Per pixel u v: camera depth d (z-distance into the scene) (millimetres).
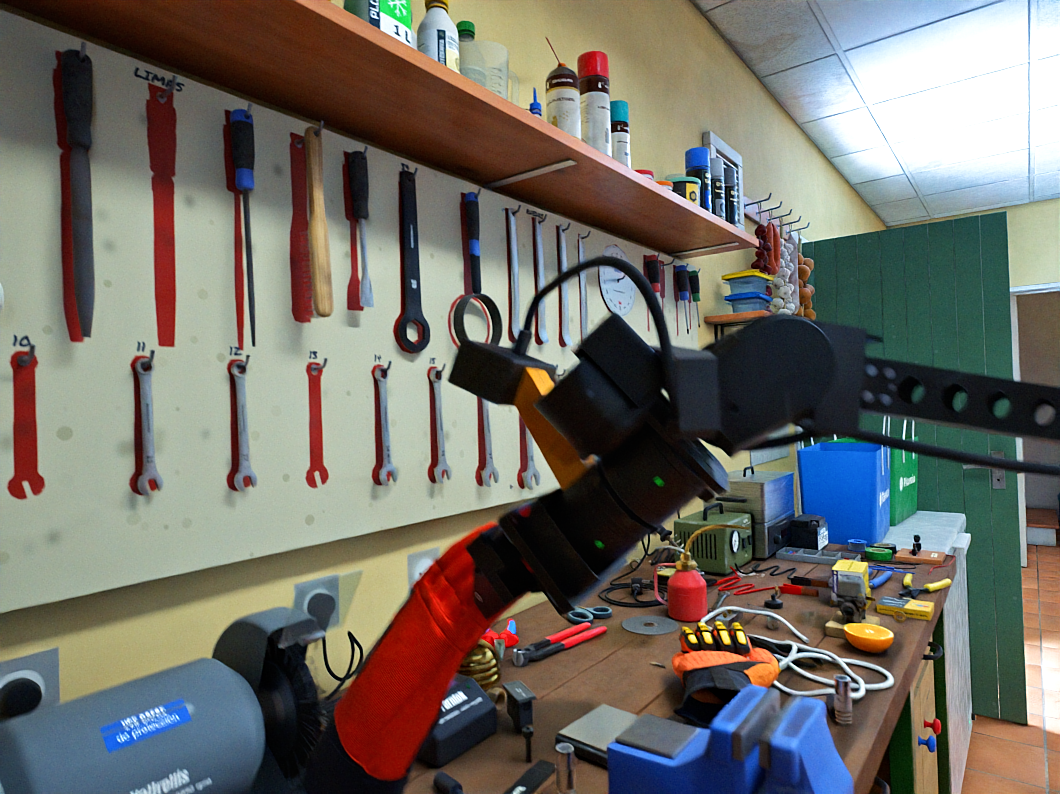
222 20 749
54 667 725
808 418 381
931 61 2652
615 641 1160
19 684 683
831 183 3772
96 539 725
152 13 732
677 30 2120
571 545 392
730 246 1935
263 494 883
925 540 2103
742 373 369
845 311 2952
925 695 1547
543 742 819
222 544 837
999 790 2178
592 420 384
